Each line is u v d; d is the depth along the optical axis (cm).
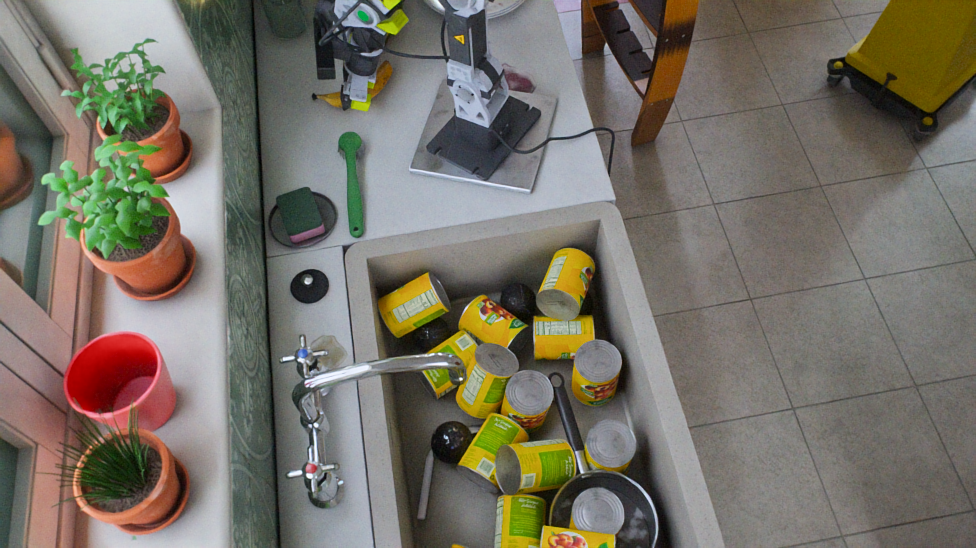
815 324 229.9
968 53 246.6
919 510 203.7
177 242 104.7
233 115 135.0
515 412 132.9
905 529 201.6
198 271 112.8
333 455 122.2
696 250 243.3
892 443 212.3
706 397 220.4
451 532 133.3
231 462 100.6
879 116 265.8
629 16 292.4
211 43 128.1
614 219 140.7
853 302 232.9
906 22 242.3
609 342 148.6
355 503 118.5
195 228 116.4
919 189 251.2
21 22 105.3
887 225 245.2
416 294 140.9
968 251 239.8
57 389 98.1
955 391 218.7
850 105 268.5
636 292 133.5
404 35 164.9
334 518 117.5
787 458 211.4
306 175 148.3
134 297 108.5
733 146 261.9
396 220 142.7
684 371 224.3
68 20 109.9
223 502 97.1
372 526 117.1
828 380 221.5
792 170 256.4
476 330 144.6
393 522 116.5
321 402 121.5
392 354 149.3
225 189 121.3
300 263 139.0
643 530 131.9
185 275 111.9
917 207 248.0
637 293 133.4
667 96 240.4
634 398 137.1
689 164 259.1
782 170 256.6
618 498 134.6
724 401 219.6
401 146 150.8
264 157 150.7
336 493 117.8
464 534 133.1
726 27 288.0
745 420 216.8
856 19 287.6
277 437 123.9
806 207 249.4
